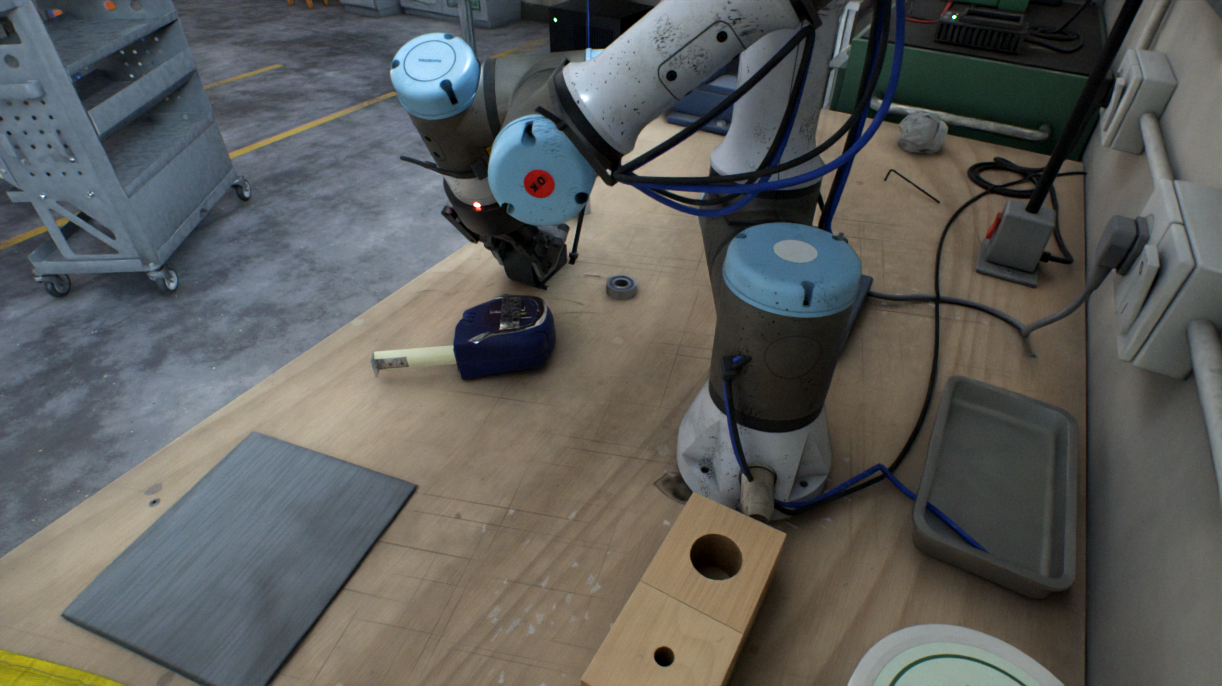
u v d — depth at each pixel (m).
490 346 0.598
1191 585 0.343
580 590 0.454
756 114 0.462
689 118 1.143
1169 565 0.372
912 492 0.521
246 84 3.814
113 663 0.404
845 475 0.541
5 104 1.717
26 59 1.654
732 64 3.559
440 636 0.426
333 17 5.119
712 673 0.362
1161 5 0.852
